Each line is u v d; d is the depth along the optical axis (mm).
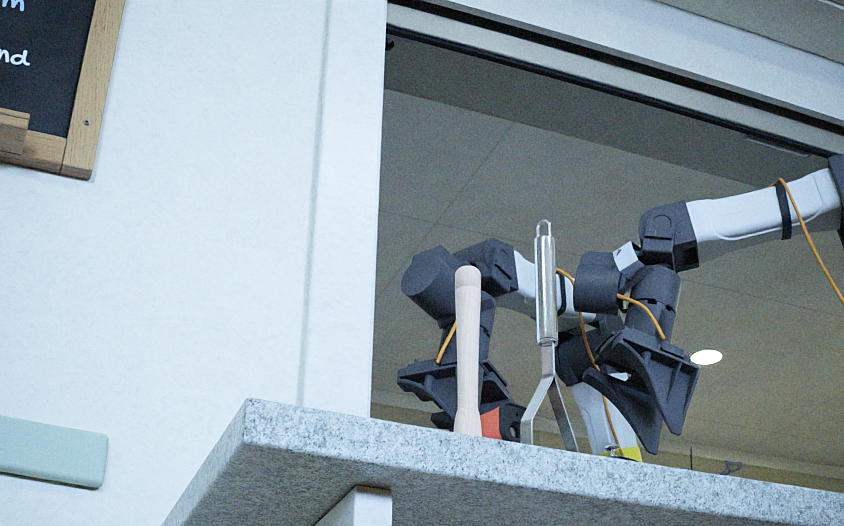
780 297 5168
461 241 4837
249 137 1490
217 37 1539
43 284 1311
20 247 1320
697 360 5726
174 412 1303
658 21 2037
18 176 1356
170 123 1458
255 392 1347
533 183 4476
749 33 2114
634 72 1999
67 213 1358
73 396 1270
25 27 1428
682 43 2035
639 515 1056
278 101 1529
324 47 1593
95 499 1231
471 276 1157
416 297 1431
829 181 1453
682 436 6505
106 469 1249
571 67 1951
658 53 2001
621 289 1469
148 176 1416
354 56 1580
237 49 1541
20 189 1350
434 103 4082
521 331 5486
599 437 1653
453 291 1438
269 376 1362
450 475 979
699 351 5614
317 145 1521
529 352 5665
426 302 1435
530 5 1941
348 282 1429
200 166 1447
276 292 1411
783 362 5712
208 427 1310
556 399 1153
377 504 997
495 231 4767
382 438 970
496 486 997
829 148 2101
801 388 5962
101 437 1243
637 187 4480
